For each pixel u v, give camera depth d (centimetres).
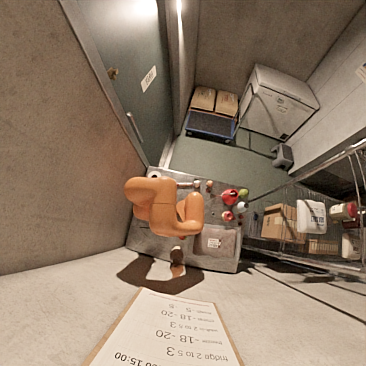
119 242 68.5
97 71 25.9
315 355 9.9
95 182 41.4
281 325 20.0
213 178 170.1
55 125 21.4
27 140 16.1
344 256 44.8
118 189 58.6
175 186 39.0
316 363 8.5
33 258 19.5
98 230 47.4
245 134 191.7
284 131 165.1
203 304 29.3
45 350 6.8
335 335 12.7
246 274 68.6
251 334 18.2
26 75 11.6
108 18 24.9
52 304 13.9
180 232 38.1
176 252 72.2
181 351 12.8
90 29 22.2
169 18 54.8
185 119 200.3
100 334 12.9
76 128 27.7
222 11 85.9
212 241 66.7
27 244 18.2
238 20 90.7
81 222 37.0
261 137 190.6
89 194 39.3
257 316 25.1
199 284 46.3
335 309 21.9
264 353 12.7
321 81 97.5
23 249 17.2
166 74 93.7
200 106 185.5
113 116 41.4
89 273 30.6
